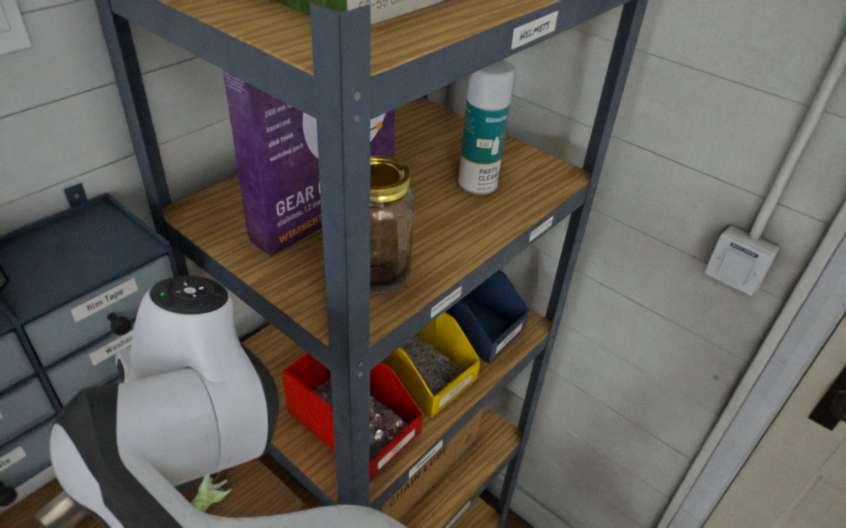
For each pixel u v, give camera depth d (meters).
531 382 1.462
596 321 1.424
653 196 1.186
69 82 0.792
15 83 0.747
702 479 1.409
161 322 0.565
